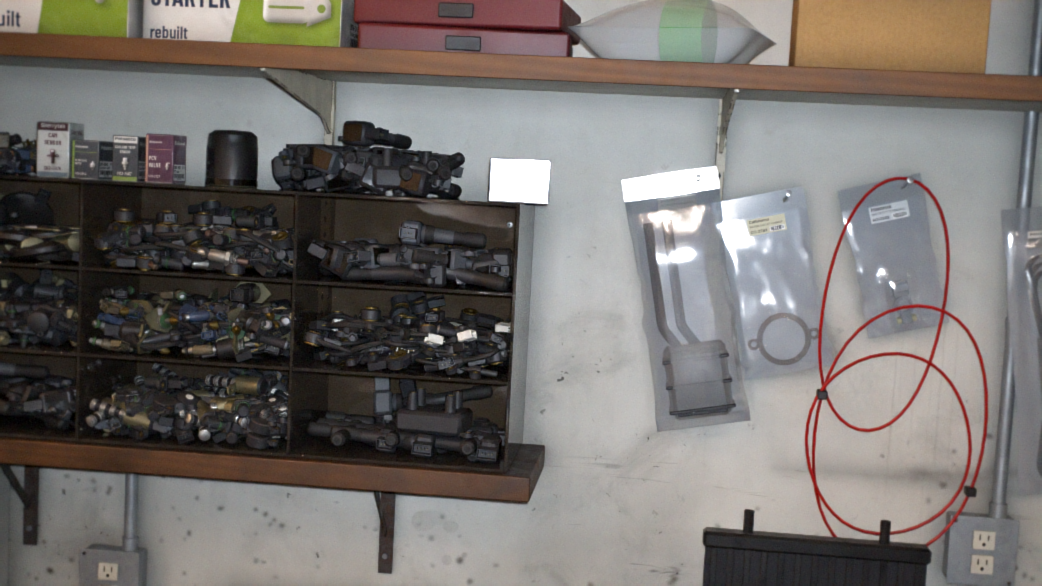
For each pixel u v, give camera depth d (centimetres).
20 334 207.4
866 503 214.1
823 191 210.7
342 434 198.5
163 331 202.9
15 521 229.6
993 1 205.6
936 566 213.7
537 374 217.9
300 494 223.9
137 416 202.7
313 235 217.7
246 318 200.0
